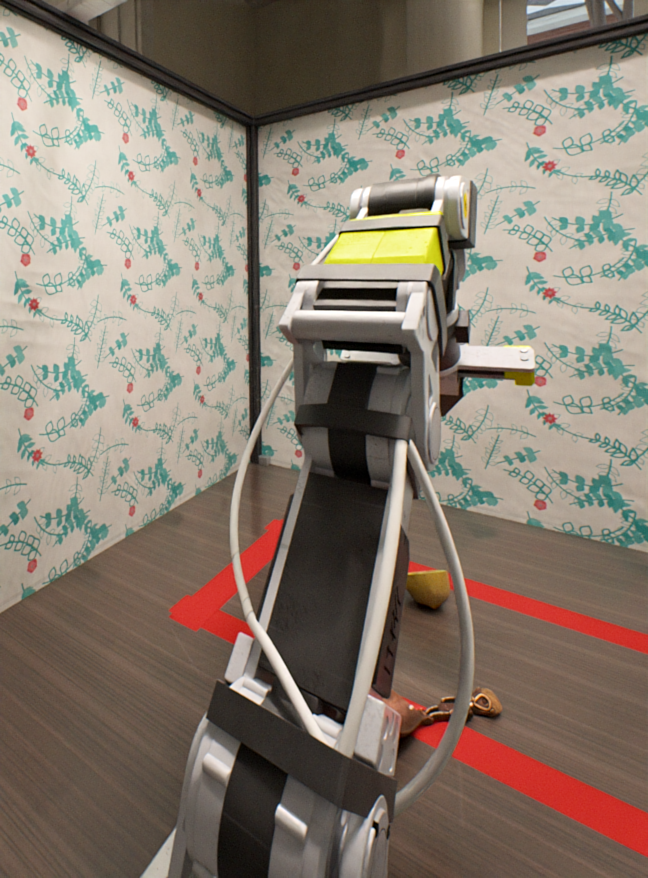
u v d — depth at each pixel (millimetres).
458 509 829
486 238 801
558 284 745
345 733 199
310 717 214
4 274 590
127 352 760
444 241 353
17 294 604
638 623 548
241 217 1038
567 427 742
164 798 370
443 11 2124
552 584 621
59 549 655
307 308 323
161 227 826
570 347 738
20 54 608
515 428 783
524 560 675
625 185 695
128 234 762
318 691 238
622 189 697
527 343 770
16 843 342
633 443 697
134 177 773
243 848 197
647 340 685
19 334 606
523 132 767
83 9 632
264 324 1056
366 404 290
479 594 603
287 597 270
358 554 267
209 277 941
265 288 1053
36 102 626
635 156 688
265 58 1796
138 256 780
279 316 1034
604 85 706
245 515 821
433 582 565
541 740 411
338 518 284
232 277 1009
